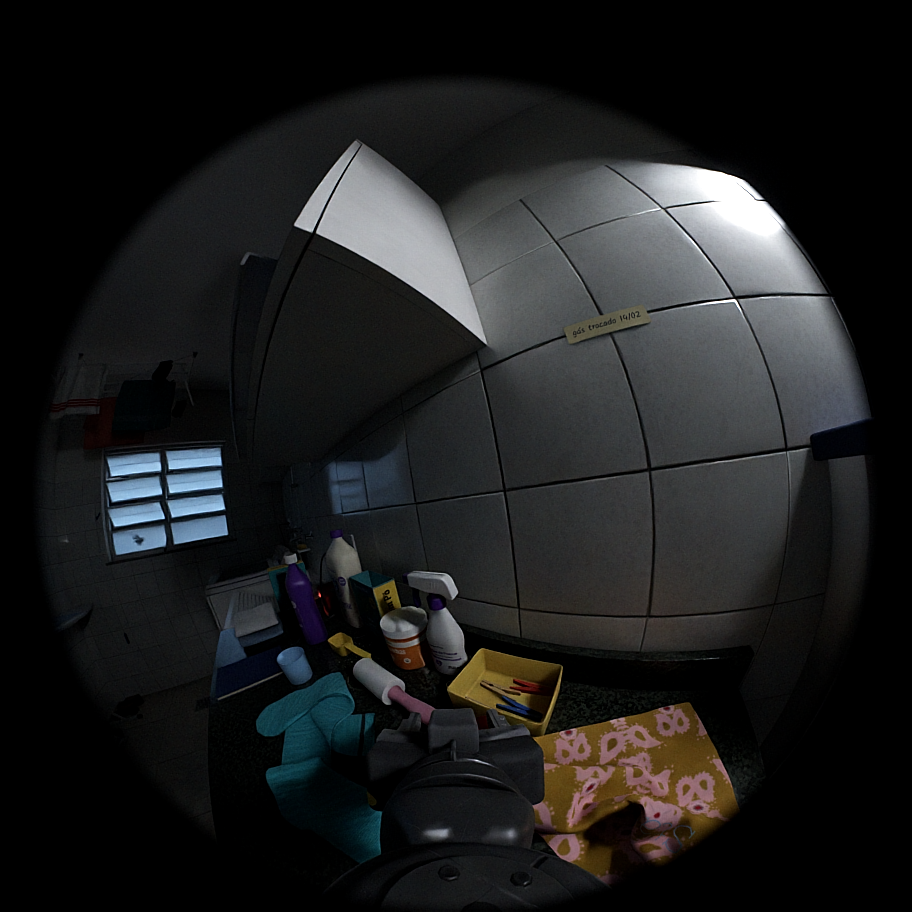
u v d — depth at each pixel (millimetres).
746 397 95
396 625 363
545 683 254
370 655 358
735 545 122
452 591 320
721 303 79
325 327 186
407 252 159
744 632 97
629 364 183
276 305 127
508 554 322
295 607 412
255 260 77
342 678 299
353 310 175
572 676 245
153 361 442
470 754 67
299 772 90
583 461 240
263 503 1501
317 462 821
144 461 635
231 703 169
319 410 392
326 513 805
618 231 120
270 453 542
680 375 146
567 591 268
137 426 395
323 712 202
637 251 120
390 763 63
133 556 500
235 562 1222
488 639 341
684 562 167
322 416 424
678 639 163
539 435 271
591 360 210
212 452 1147
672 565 177
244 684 221
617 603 223
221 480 1235
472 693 269
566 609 269
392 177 136
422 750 77
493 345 289
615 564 225
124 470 486
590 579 247
